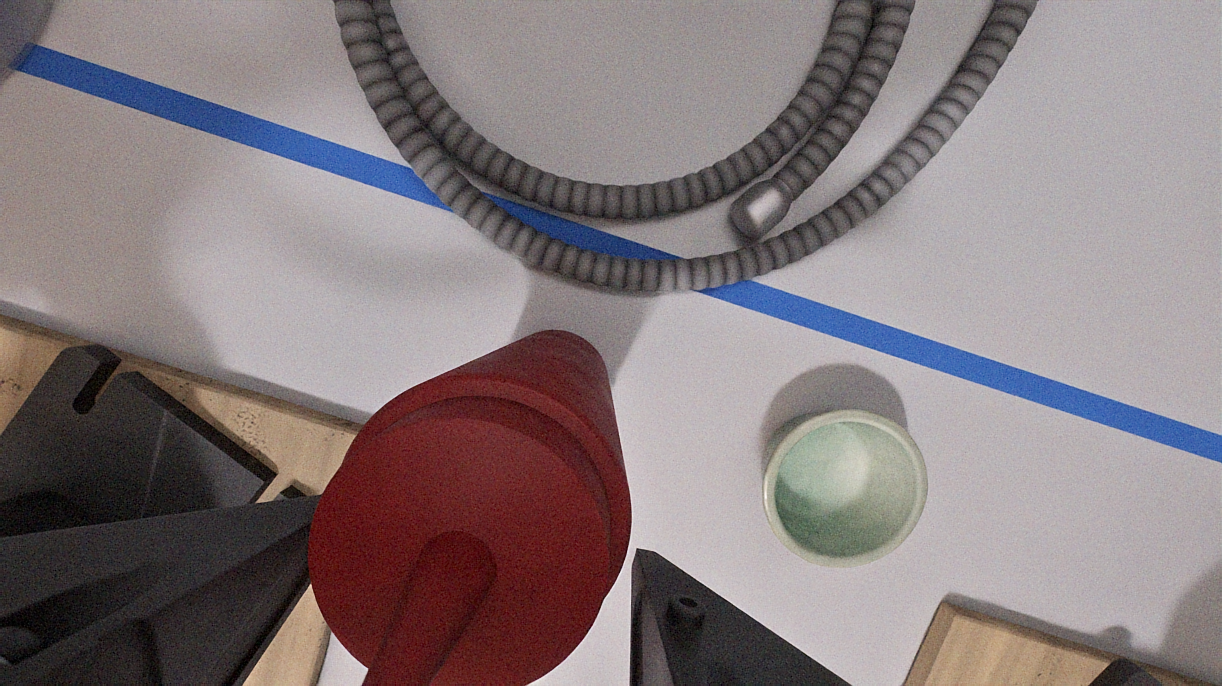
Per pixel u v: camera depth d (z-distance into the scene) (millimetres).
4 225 234
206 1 224
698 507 261
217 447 227
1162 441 262
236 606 70
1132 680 254
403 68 215
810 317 249
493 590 76
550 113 233
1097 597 274
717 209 241
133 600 59
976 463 262
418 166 216
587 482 77
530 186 223
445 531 74
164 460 227
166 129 230
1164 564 272
